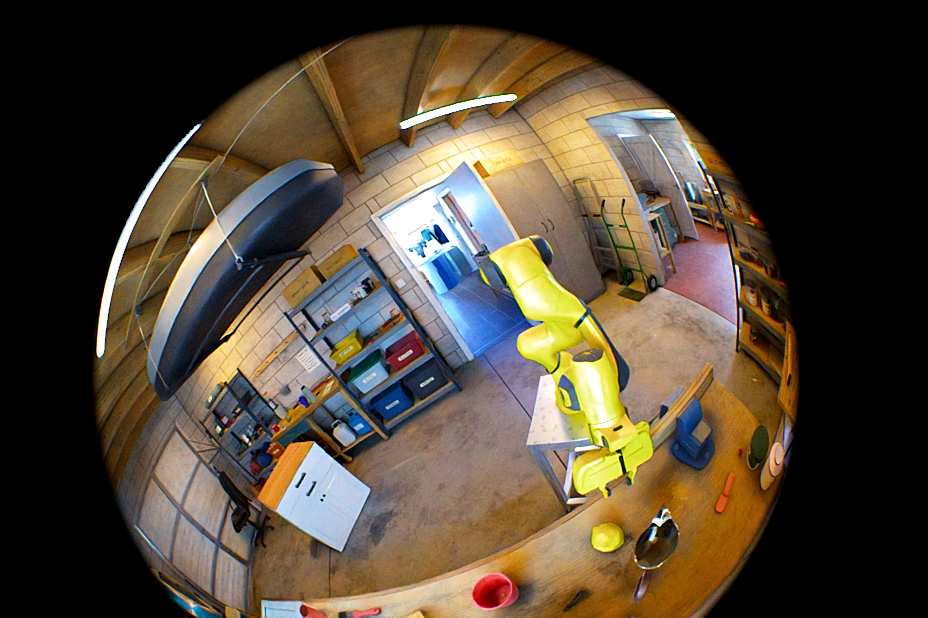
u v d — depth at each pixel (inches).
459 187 88.57
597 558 19.29
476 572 25.62
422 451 104.89
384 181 92.74
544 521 58.09
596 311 108.17
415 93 38.90
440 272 247.98
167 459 78.39
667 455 22.10
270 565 90.36
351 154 64.68
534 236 26.68
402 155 87.80
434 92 46.15
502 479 75.65
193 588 32.25
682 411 19.81
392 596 27.01
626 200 75.44
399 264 111.17
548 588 19.66
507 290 155.19
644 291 96.69
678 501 17.20
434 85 40.15
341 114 32.11
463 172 75.31
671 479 19.73
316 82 13.67
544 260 26.77
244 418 127.08
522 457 77.71
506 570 24.07
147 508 36.32
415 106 47.21
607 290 114.62
